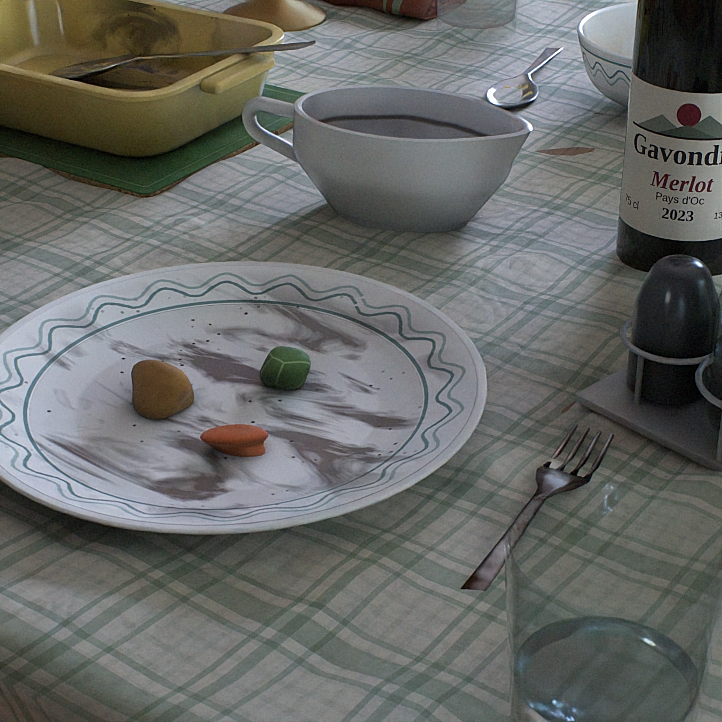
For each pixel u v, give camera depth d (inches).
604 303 34.96
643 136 34.67
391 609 25.45
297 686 23.71
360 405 30.77
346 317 33.46
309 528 27.44
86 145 42.42
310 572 26.27
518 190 40.72
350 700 23.31
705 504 27.99
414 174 36.73
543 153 42.97
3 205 39.84
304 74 48.72
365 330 33.05
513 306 34.80
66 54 49.00
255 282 34.47
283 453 29.27
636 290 35.48
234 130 43.86
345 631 24.98
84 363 32.10
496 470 28.90
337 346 32.81
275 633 24.78
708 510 27.87
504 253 37.05
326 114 39.69
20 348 31.81
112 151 41.94
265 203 39.80
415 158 36.54
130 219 38.84
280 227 38.49
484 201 37.88
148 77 47.09
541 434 30.21
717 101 33.56
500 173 37.26
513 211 39.38
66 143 43.05
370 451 29.19
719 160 34.29
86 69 47.30
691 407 30.51
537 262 36.46
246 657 24.24
